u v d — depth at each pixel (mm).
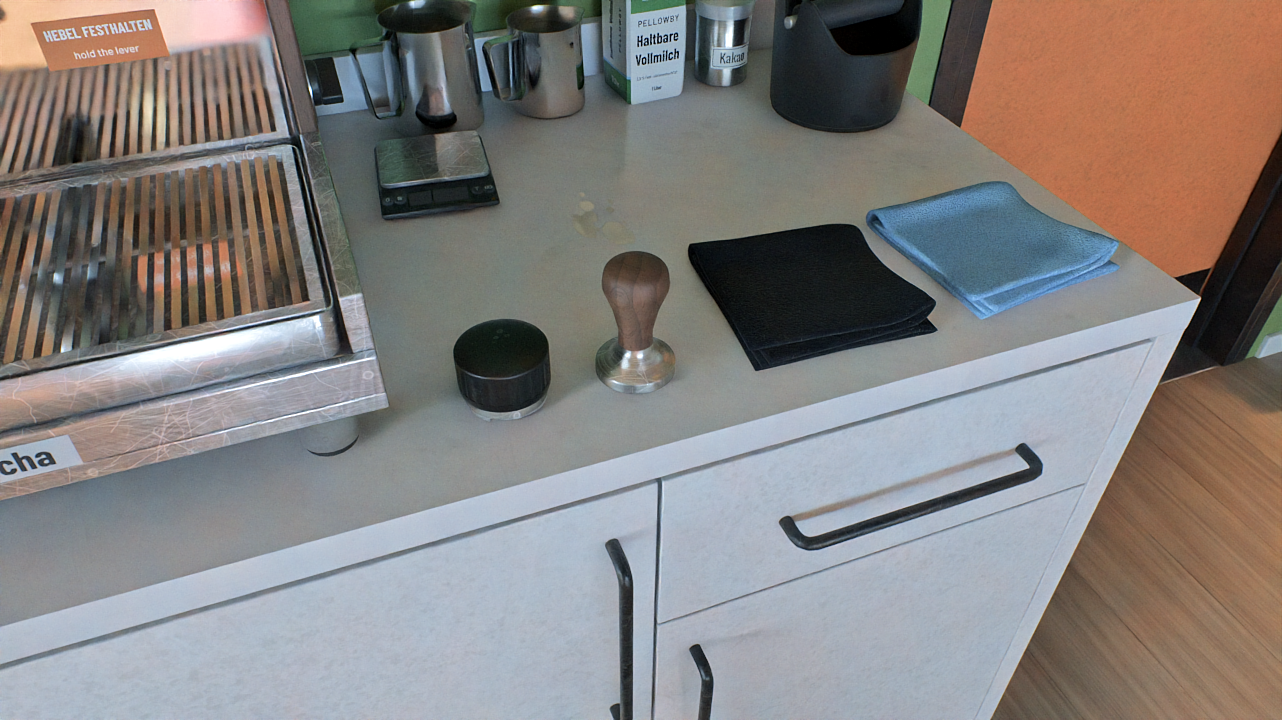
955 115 1323
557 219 827
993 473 793
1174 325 752
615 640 739
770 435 648
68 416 492
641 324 628
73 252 611
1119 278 761
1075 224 824
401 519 567
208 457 603
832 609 839
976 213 817
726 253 758
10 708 546
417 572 603
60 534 555
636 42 960
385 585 599
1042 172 1630
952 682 1050
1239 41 1606
